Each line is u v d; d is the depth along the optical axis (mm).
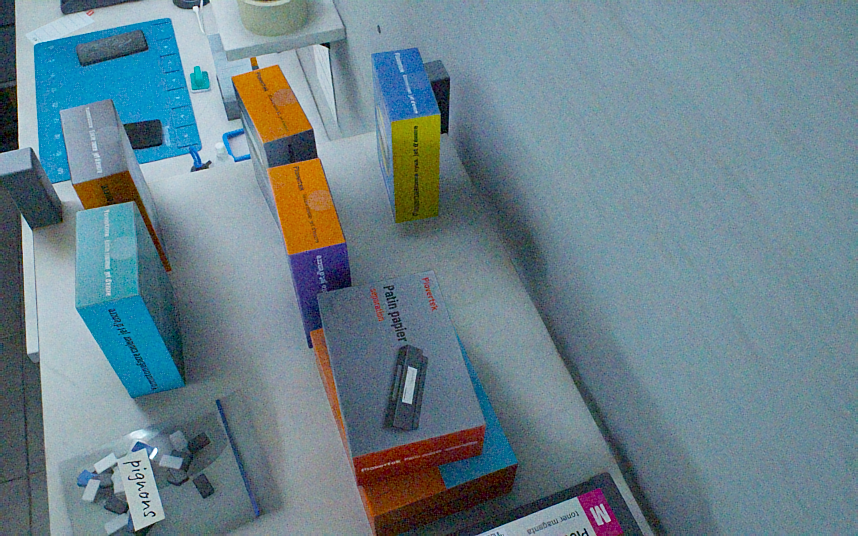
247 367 543
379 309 470
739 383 366
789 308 317
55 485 491
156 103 1652
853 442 299
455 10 623
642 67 377
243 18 1084
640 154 399
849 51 252
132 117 1625
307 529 475
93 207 518
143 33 1782
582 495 427
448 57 673
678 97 354
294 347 552
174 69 1718
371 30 946
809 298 303
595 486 431
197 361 545
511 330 562
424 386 439
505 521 418
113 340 473
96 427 515
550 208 535
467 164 700
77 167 507
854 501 307
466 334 560
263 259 600
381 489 444
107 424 516
